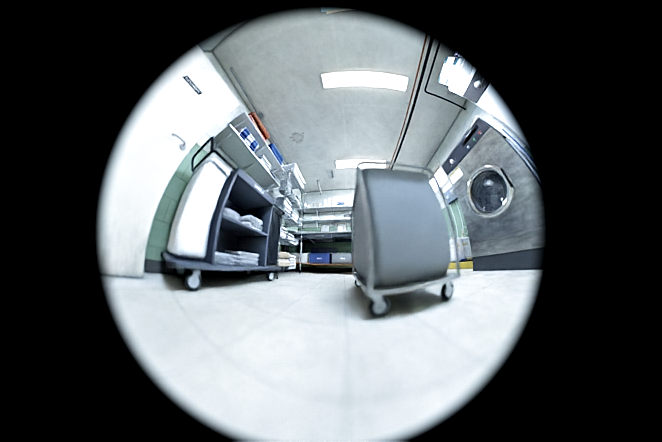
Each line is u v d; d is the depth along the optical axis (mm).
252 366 107
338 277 1749
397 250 409
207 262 492
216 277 779
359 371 117
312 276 1846
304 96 893
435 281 310
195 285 353
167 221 368
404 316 316
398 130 1246
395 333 227
